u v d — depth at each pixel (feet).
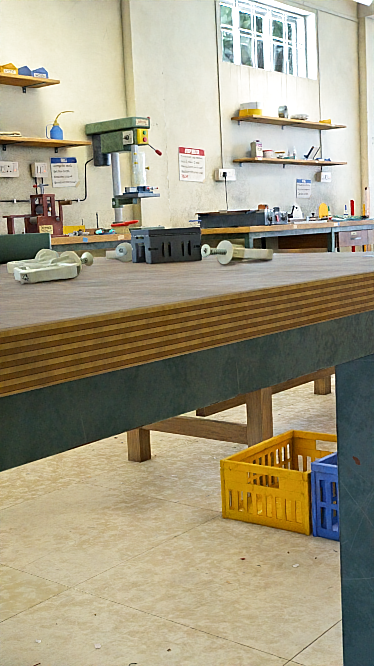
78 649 5.541
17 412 1.004
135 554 7.108
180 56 19.884
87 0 17.515
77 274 1.463
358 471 1.818
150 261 1.955
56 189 17.072
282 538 7.301
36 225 14.541
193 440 10.796
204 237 19.283
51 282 1.433
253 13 23.184
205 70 20.632
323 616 5.830
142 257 2.044
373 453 1.790
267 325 1.091
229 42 27.547
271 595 6.198
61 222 14.588
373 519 1.810
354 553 1.851
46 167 16.677
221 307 1.013
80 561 7.017
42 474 9.604
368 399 1.780
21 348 0.778
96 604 6.195
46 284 1.384
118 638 5.663
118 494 8.741
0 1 15.809
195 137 20.440
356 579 1.856
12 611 6.149
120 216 17.535
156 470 9.536
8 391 0.768
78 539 7.521
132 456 9.944
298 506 8.048
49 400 1.043
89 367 0.846
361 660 1.875
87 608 6.137
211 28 20.746
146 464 9.798
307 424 11.327
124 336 0.884
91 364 0.848
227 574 6.609
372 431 1.784
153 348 0.920
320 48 24.751
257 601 6.111
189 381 1.255
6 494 8.931
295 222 20.292
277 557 6.894
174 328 0.947
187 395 1.252
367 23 26.359
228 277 1.328
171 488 8.852
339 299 1.234
